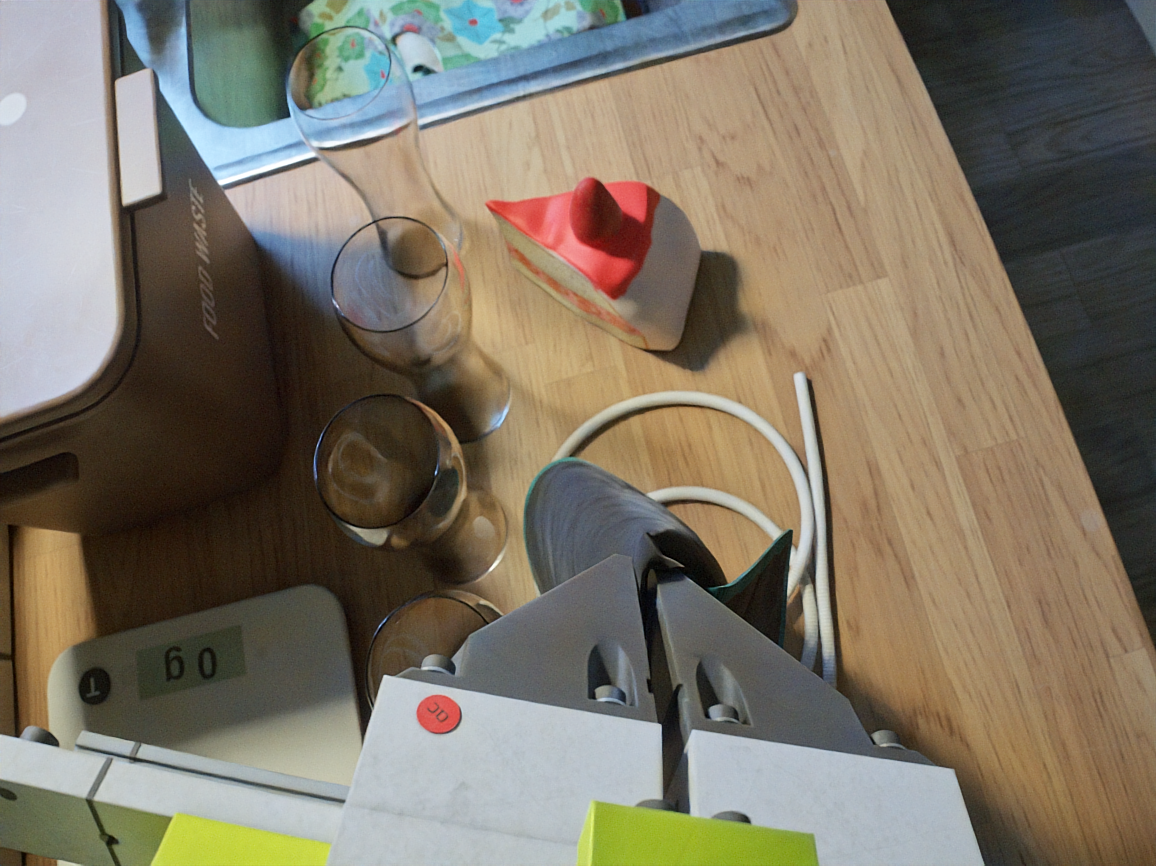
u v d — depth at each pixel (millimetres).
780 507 407
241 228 452
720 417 423
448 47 613
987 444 405
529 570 412
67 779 105
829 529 402
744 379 427
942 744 369
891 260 437
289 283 472
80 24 312
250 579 425
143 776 108
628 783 109
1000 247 1398
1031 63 1494
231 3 623
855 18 483
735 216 454
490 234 467
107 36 310
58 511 375
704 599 167
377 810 99
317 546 427
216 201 417
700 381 430
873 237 442
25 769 105
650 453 422
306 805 109
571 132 481
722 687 138
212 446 366
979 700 372
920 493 402
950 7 1546
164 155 297
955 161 450
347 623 414
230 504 438
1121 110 1448
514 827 101
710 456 418
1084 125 1447
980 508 396
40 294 278
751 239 449
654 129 475
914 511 400
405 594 415
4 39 315
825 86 472
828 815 110
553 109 486
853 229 445
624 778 110
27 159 296
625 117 480
